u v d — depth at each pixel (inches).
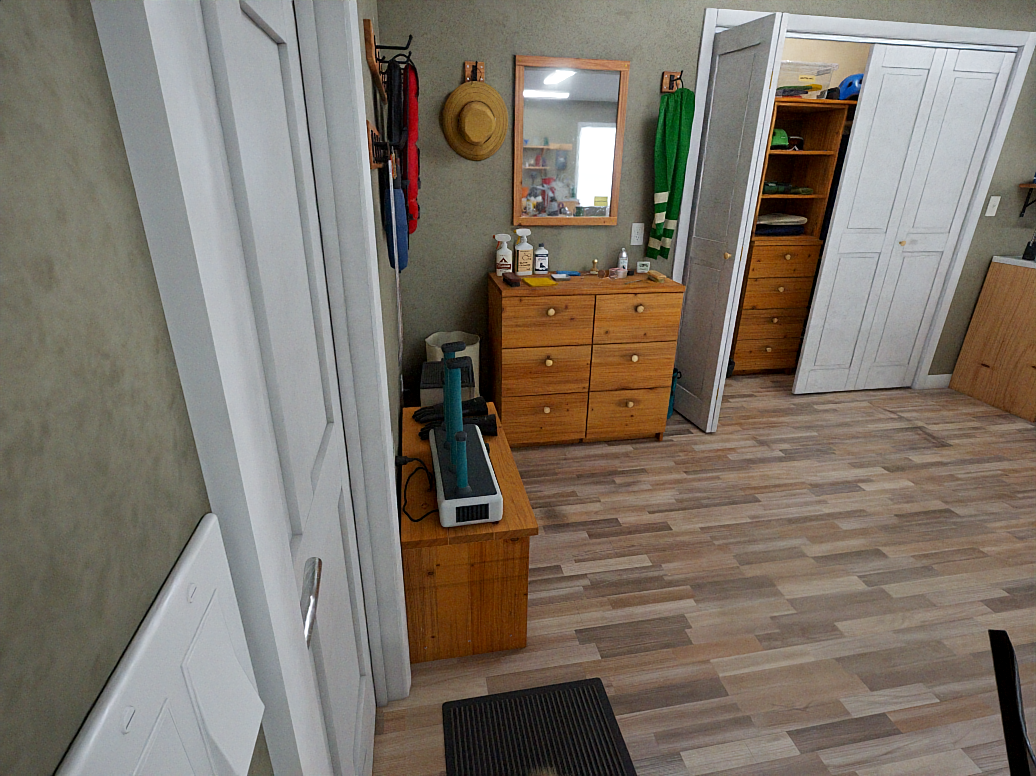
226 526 8.76
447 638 62.14
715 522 88.59
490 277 107.99
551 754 52.95
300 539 27.92
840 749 54.14
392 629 54.56
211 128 8.33
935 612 71.18
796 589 74.71
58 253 5.24
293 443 27.36
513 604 62.08
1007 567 79.51
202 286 7.35
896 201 123.27
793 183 146.70
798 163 144.40
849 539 85.01
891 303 133.77
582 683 60.45
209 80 19.84
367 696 50.87
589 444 112.85
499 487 60.11
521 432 106.69
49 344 5.04
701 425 118.73
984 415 129.27
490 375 116.34
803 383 137.66
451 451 60.95
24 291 4.75
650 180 110.40
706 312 113.56
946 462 108.04
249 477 8.69
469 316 114.00
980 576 77.65
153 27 6.27
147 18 6.18
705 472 103.13
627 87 102.12
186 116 6.85
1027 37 113.34
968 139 121.01
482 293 112.67
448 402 64.15
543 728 55.40
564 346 101.53
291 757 10.98
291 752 10.93
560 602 71.84
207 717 7.32
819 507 92.97
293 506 27.59
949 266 132.70
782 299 142.62
